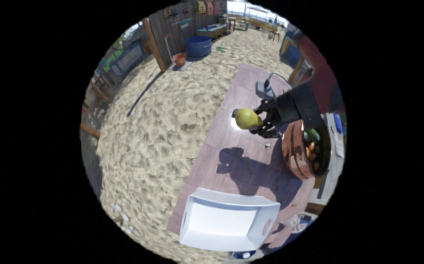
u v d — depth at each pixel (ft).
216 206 1.237
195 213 1.193
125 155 3.870
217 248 0.633
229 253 2.124
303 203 1.094
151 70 5.897
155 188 3.444
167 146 4.038
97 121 4.744
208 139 1.601
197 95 4.820
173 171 3.719
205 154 1.528
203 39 5.752
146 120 4.475
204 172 1.443
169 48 4.720
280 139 1.578
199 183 1.389
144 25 1.787
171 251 2.022
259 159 1.485
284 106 0.619
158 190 3.422
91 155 3.642
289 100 0.573
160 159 3.861
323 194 0.883
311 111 0.443
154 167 3.746
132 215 2.718
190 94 4.852
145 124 4.401
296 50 5.001
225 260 1.836
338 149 1.175
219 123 1.682
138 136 4.201
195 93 4.868
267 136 0.809
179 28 3.990
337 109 0.244
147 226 2.610
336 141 1.262
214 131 1.640
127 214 2.668
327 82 0.239
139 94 5.099
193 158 3.879
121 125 4.435
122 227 1.983
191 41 5.718
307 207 1.059
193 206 1.234
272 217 0.785
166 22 2.723
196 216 1.174
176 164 3.808
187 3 2.161
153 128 4.322
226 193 1.300
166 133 4.240
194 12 3.473
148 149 3.991
